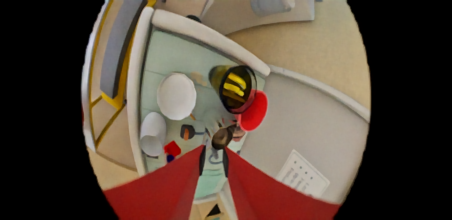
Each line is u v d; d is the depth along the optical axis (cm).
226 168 6.1
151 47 18.2
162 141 18.8
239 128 32.1
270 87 43.1
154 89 21.7
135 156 19.9
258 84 37.5
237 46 25.8
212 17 64.7
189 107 23.5
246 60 28.6
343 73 14.4
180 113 23.1
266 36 49.5
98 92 42.2
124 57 46.5
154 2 46.5
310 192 16.8
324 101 20.8
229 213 42.9
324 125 19.7
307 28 27.1
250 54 28.5
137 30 13.1
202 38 21.5
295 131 29.3
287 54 37.1
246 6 39.6
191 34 20.1
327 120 19.0
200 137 32.7
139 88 19.2
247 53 27.8
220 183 48.5
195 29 19.7
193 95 23.1
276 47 42.9
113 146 65.6
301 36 30.3
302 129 27.0
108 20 28.4
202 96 28.8
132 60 14.5
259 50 53.7
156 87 21.8
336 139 14.6
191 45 23.1
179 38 21.1
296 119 29.8
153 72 20.3
